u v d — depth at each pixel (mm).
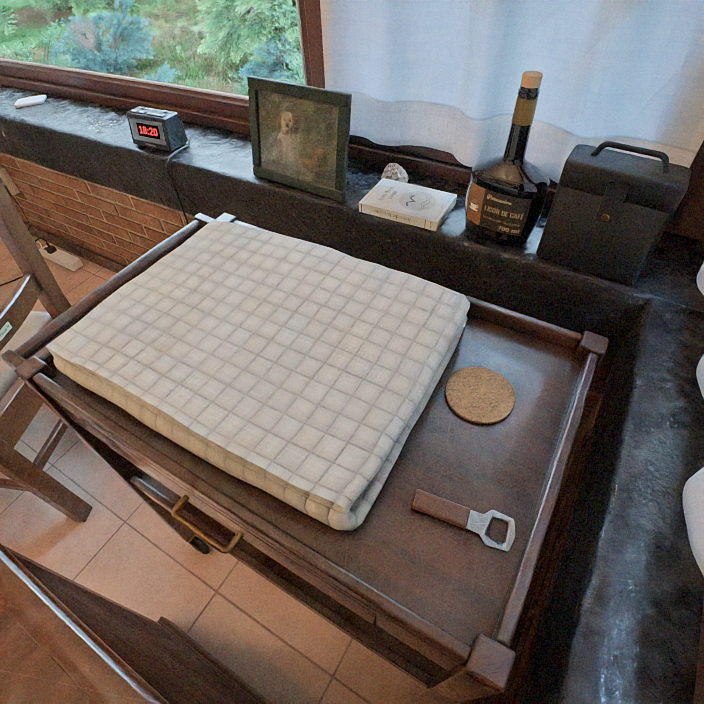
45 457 1116
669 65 611
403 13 723
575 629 400
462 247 805
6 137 1442
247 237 717
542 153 772
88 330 586
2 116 1375
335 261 655
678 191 574
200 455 500
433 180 951
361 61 822
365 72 830
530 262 756
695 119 630
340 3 762
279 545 439
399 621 387
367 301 599
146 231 1631
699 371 477
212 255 687
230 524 518
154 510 942
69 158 1319
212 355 549
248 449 456
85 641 364
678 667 372
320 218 943
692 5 557
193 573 1142
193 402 500
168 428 514
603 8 590
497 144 811
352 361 533
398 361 533
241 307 605
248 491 499
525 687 466
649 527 453
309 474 440
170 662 660
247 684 957
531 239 795
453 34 723
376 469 450
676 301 674
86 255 2062
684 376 579
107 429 533
